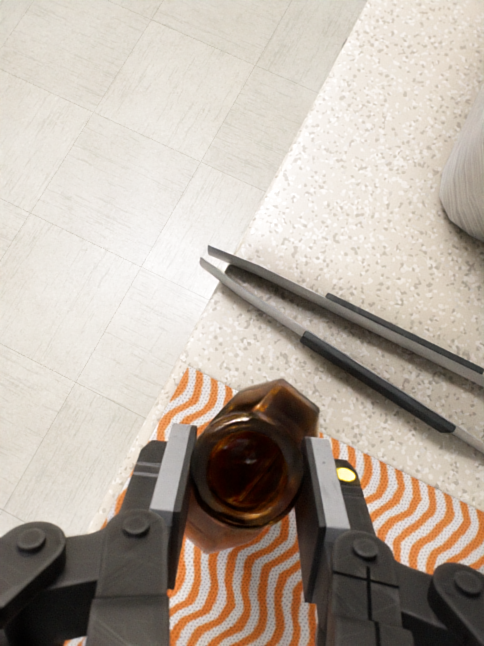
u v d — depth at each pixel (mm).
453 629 94
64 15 1392
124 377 1189
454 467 278
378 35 334
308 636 260
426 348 275
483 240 298
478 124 262
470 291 298
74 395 1180
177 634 260
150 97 1341
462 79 327
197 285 1235
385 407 284
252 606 262
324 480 126
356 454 278
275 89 1346
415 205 309
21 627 97
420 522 271
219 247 1256
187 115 1330
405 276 300
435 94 325
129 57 1365
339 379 288
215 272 287
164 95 1342
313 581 117
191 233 1263
